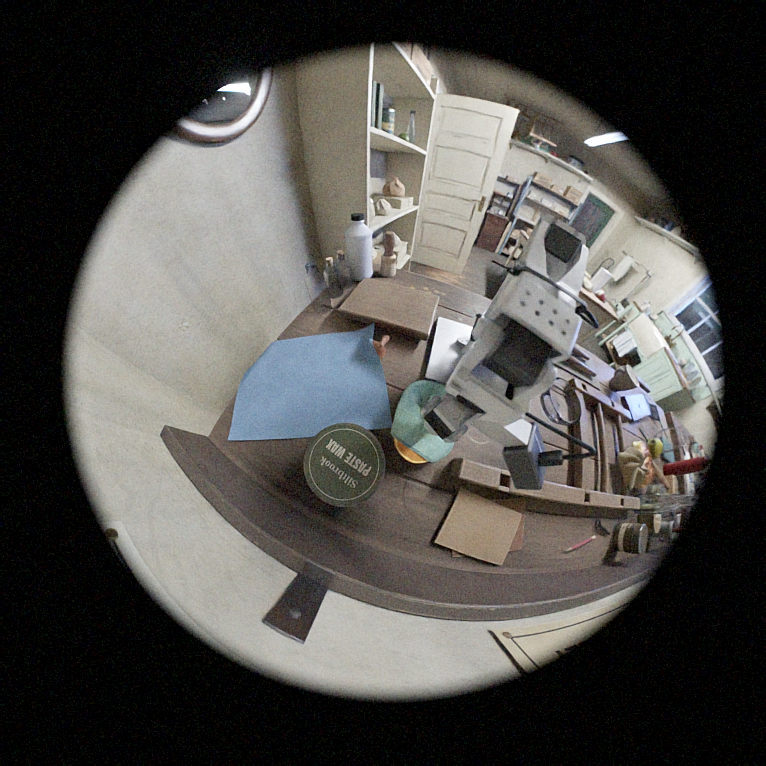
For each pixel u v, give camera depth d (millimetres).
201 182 159
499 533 177
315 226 609
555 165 1247
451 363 312
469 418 137
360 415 264
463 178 1141
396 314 331
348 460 194
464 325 367
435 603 86
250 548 92
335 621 57
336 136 279
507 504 202
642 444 210
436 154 1015
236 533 98
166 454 113
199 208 198
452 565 160
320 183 436
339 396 276
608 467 221
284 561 96
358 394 281
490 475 201
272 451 222
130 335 162
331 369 299
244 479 178
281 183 355
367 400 277
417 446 217
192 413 282
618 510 165
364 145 302
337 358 311
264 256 469
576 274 81
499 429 116
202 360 391
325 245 688
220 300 388
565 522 178
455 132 769
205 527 78
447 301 425
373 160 639
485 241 2778
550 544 161
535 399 301
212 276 331
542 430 268
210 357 418
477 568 155
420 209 1583
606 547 128
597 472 219
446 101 519
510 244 2761
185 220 184
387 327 330
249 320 528
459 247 1825
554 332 72
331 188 450
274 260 517
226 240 317
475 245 2975
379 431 255
